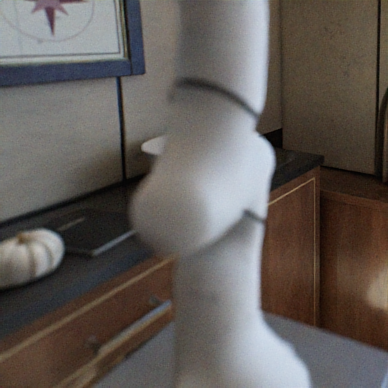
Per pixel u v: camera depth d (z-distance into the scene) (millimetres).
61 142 1097
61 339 782
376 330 1565
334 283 1627
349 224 1562
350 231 1564
